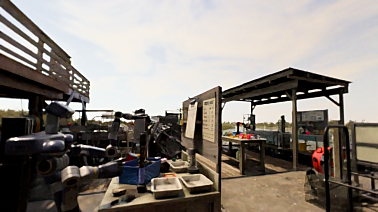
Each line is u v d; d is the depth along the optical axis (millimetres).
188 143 1578
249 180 3668
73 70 7673
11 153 740
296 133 4532
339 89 5360
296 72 4690
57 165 819
